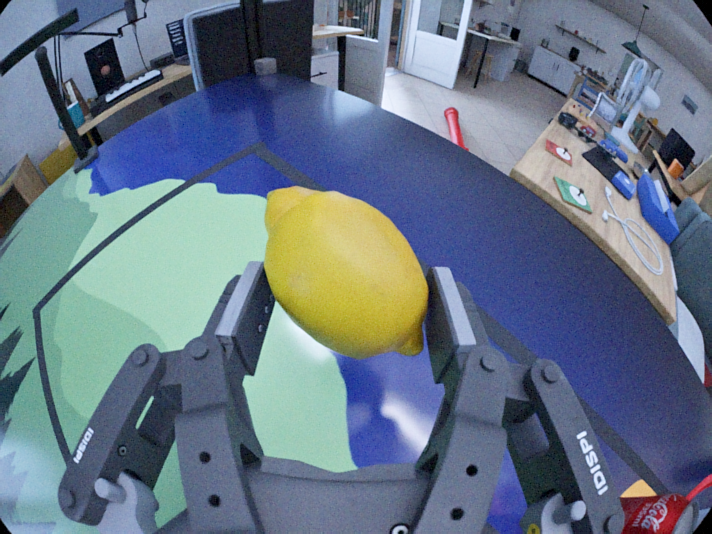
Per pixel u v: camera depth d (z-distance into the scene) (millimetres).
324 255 73
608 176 441
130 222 241
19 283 179
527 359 180
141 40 839
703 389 122
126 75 925
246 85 460
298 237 76
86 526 65
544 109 2766
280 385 167
